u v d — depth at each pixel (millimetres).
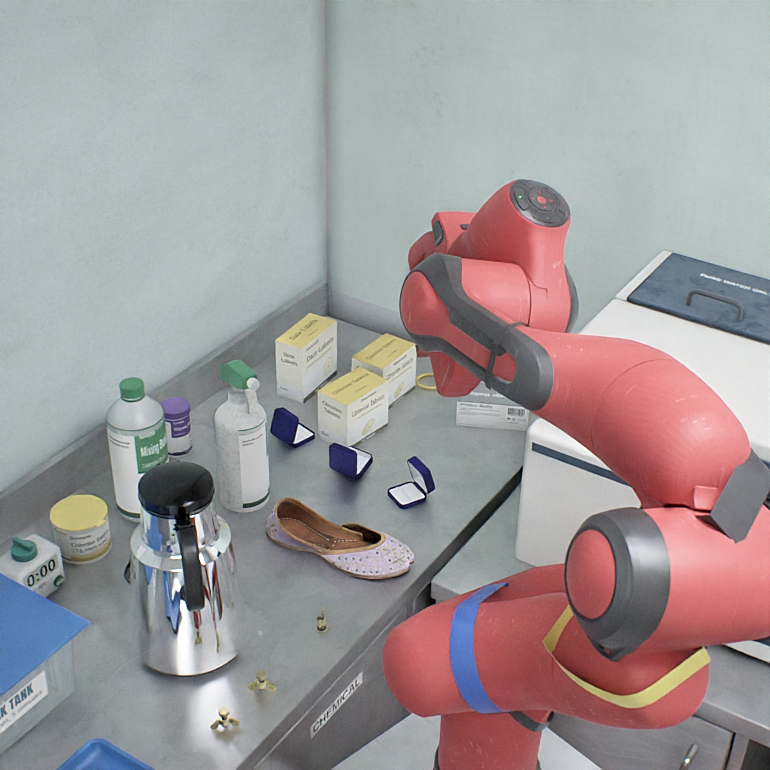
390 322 2470
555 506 1713
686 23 1857
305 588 1823
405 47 2156
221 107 2049
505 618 1133
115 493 1941
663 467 951
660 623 905
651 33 1895
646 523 912
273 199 2263
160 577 1576
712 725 1663
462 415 2186
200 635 1623
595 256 2135
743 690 1665
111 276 1944
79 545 1833
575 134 2049
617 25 1920
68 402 1949
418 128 2219
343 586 1829
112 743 1560
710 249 2007
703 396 974
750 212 1938
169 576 1572
